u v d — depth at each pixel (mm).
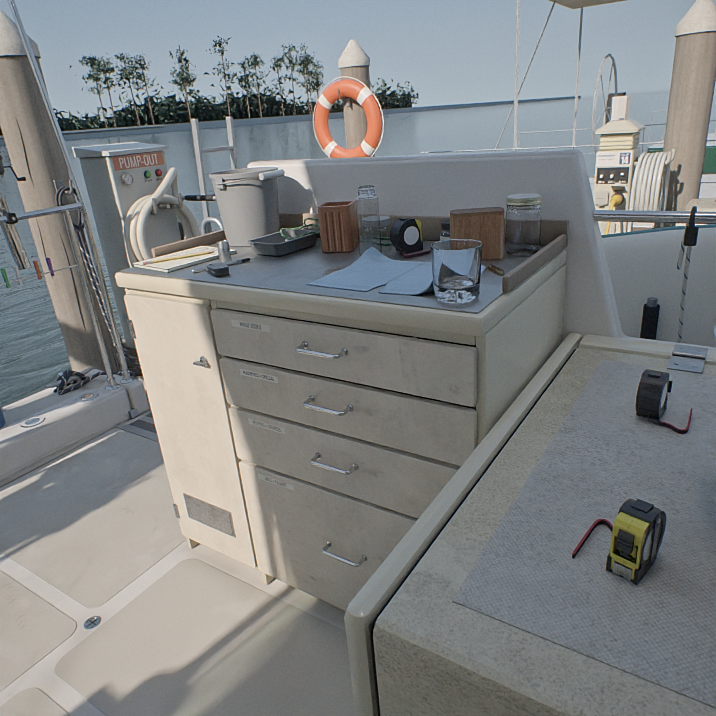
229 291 1198
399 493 1146
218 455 1445
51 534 1853
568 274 1312
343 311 1050
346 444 1178
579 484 809
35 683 1348
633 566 631
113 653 1407
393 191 1478
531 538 716
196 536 1656
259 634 1426
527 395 1070
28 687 1339
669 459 848
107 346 2992
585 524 732
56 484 2122
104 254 3079
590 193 1262
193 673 1338
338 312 1058
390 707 652
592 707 513
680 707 507
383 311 1001
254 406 1295
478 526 746
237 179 1479
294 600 1521
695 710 503
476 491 815
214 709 1251
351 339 1068
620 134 3180
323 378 1157
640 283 1676
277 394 1238
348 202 1421
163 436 1555
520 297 1050
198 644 1413
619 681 534
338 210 1359
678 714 501
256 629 1441
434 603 635
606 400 1027
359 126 4426
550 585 644
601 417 974
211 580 1610
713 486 782
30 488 2111
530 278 1091
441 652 580
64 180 2679
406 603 638
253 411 1321
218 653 1384
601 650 564
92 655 1407
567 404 1027
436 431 1038
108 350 3000
